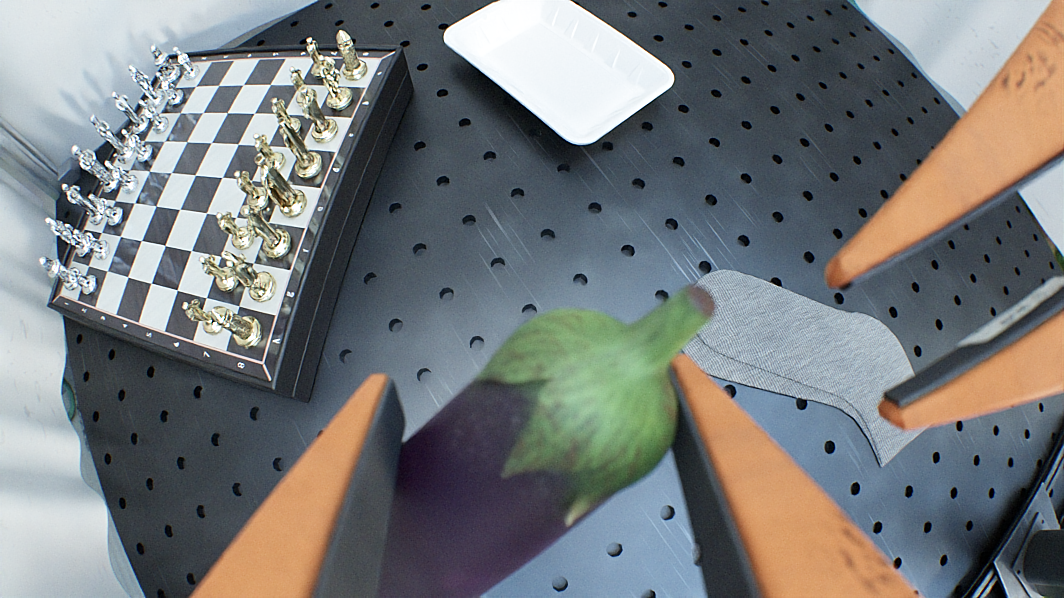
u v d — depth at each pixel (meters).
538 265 0.457
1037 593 0.311
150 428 0.395
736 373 0.426
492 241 0.464
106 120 0.492
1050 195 0.465
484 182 0.484
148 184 0.411
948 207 0.062
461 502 0.081
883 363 0.428
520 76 0.526
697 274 0.458
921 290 0.460
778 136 0.515
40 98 0.379
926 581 0.358
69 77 0.397
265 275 0.371
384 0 0.577
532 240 0.465
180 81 0.457
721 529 0.062
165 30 0.479
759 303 0.445
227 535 0.368
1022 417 0.411
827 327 0.439
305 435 0.403
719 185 0.490
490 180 0.485
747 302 0.445
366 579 0.068
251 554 0.056
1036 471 0.388
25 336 0.345
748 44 0.563
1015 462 0.394
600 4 0.576
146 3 0.425
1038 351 0.053
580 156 0.496
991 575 0.335
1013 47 0.421
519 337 0.081
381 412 0.088
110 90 0.467
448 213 0.472
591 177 0.488
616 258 0.461
